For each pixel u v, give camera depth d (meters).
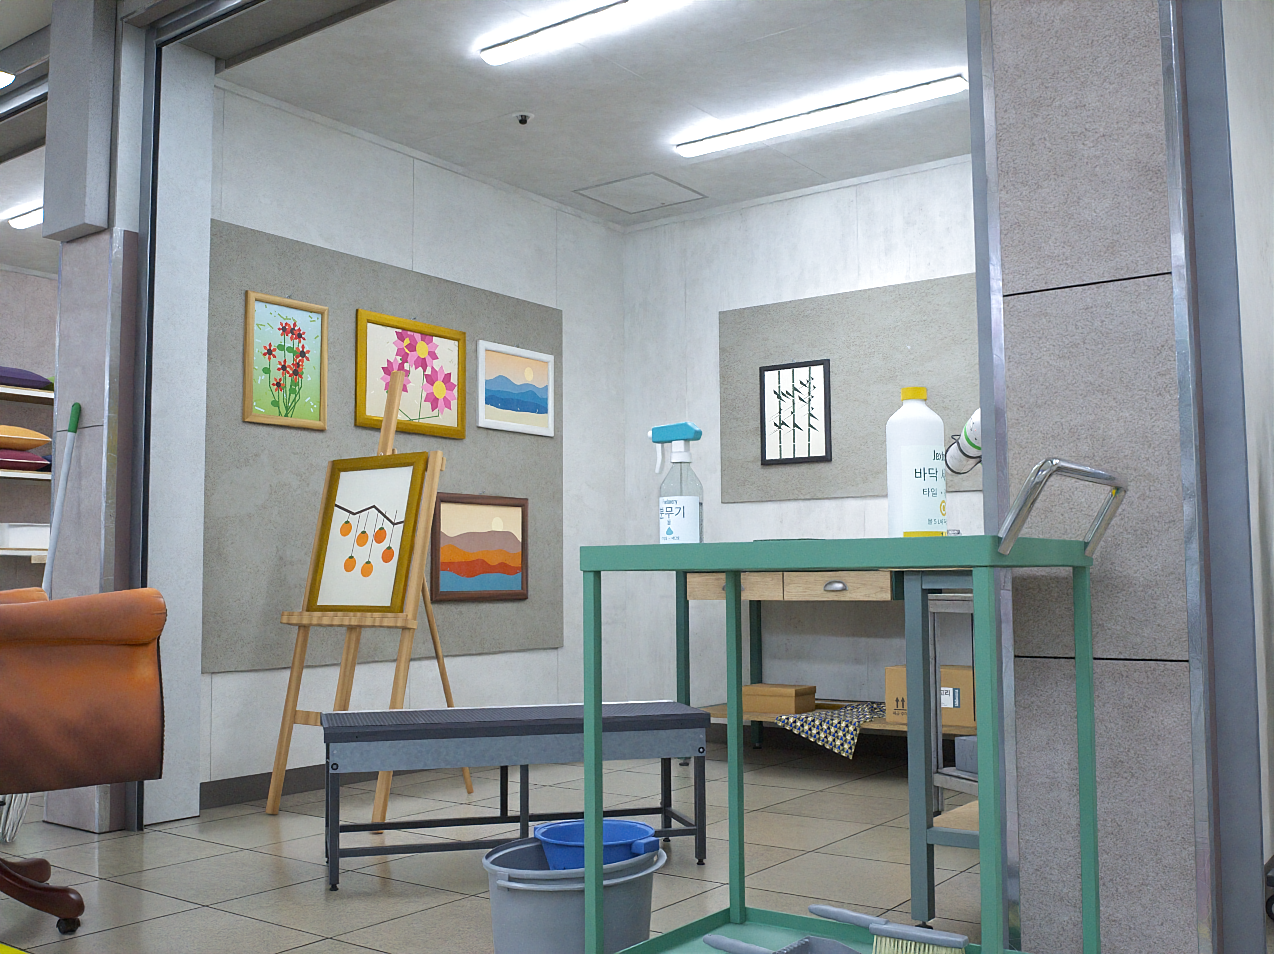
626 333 6.155
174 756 3.916
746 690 4.972
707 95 4.496
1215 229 2.027
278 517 4.404
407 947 2.550
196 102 4.110
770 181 5.487
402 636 3.860
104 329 3.836
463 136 4.893
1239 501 1.982
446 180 5.202
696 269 5.930
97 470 3.811
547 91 4.447
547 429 5.601
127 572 3.820
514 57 4.045
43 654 2.580
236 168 4.348
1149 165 2.013
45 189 3.952
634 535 6.052
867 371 5.356
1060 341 2.083
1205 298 2.031
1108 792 1.992
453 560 5.088
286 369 4.455
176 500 3.974
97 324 3.862
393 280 4.914
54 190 3.918
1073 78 2.095
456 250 5.229
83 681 2.617
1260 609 2.901
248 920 2.754
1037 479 1.591
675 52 4.122
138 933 2.649
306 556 4.495
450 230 5.206
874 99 4.497
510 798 4.295
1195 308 2.016
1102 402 2.036
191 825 3.832
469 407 5.227
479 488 5.250
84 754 2.593
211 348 4.215
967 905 2.837
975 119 2.286
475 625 5.185
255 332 4.354
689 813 3.997
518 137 4.911
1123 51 2.048
